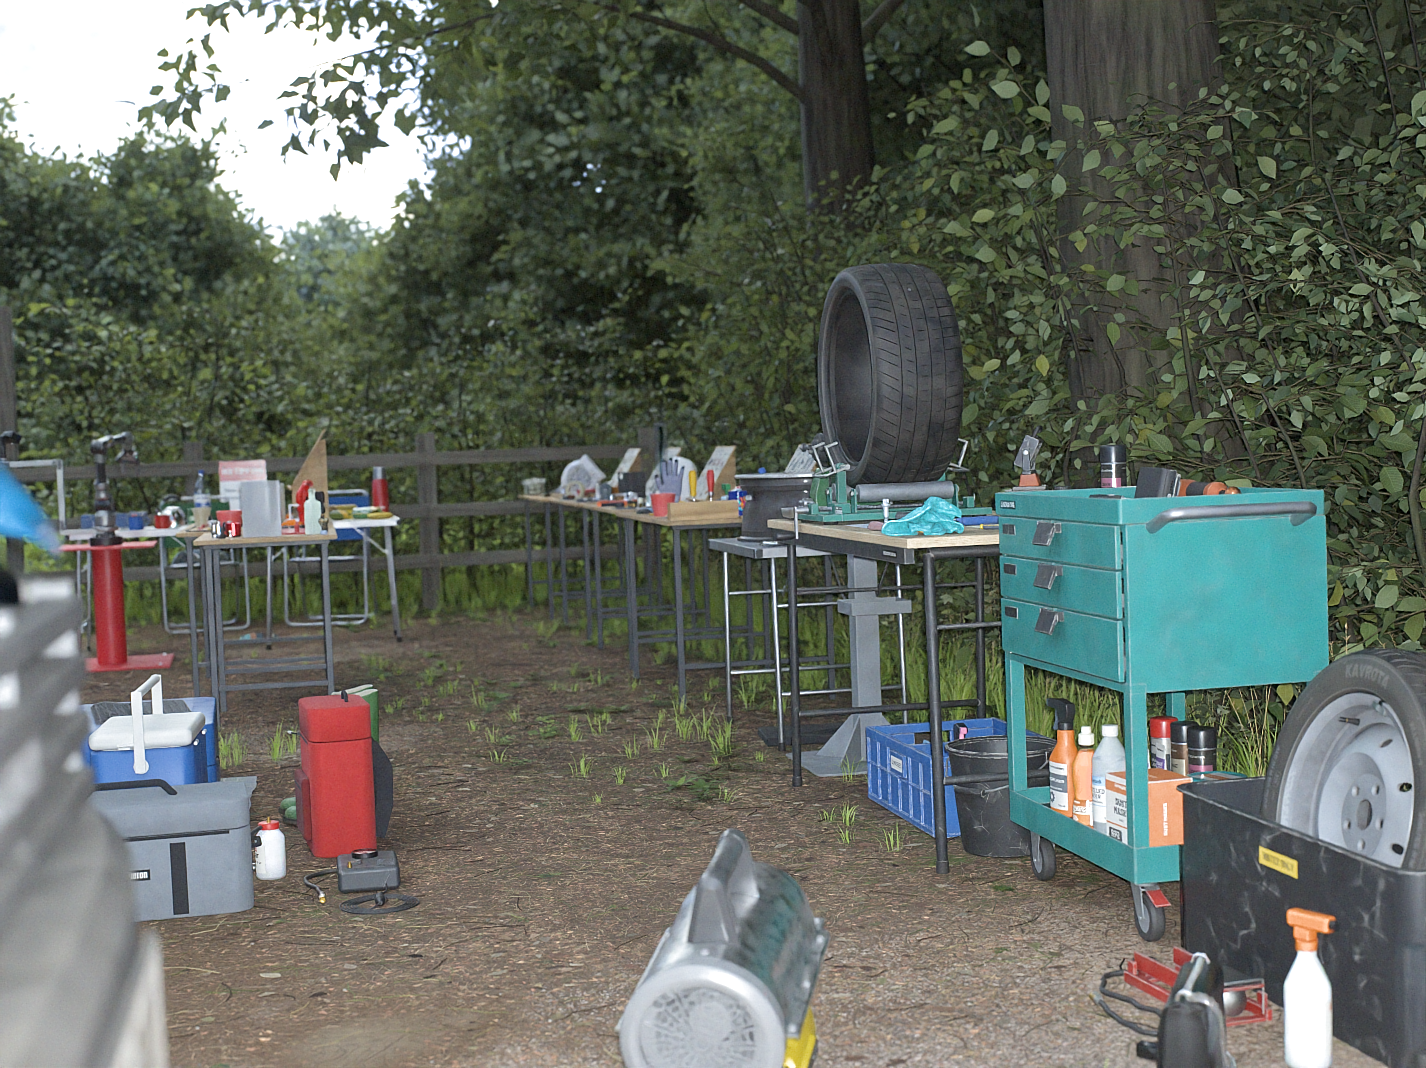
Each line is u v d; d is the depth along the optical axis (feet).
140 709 16.540
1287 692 15.241
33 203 89.433
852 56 42.170
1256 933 11.671
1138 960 12.018
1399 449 16.239
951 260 28.052
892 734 18.505
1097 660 13.152
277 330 87.446
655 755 21.673
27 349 87.877
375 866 15.418
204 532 27.503
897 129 59.168
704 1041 9.266
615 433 45.512
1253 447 19.277
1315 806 12.182
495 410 44.943
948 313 17.486
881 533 15.901
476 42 40.511
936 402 17.355
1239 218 20.159
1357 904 10.496
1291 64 26.144
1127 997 11.653
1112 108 21.248
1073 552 13.482
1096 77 21.276
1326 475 17.906
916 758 16.942
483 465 46.745
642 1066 9.087
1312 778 12.202
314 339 91.234
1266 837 11.497
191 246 93.271
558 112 81.438
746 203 78.480
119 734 16.604
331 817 16.758
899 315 17.362
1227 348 19.902
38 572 41.095
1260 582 12.919
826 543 17.376
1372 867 10.328
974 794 15.745
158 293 89.286
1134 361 21.343
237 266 97.287
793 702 19.351
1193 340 21.104
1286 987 10.331
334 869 16.123
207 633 31.055
